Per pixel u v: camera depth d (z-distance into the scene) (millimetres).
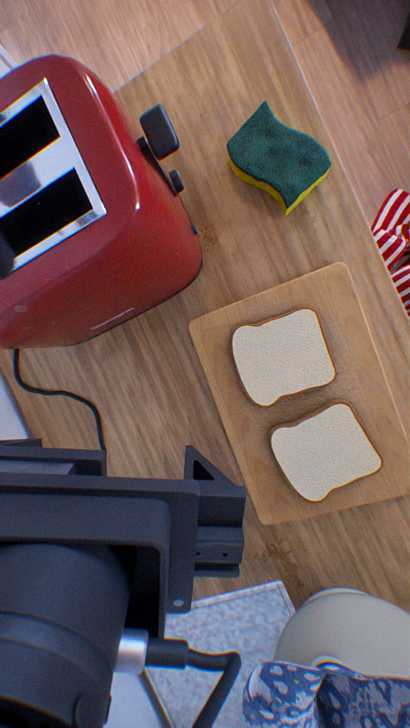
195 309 391
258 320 361
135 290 293
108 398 429
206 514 145
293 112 344
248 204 364
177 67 362
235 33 346
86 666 75
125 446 432
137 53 1235
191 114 365
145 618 124
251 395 360
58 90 200
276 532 403
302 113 342
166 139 217
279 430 358
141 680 478
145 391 417
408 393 353
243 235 369
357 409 351
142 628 120
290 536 400
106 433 436
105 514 102
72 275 217
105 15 1243
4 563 87
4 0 1317
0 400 450
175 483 114
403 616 316
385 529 376
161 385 411
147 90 372
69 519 99
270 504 384
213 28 350
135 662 96
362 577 388
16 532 93
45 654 70
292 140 323
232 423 382
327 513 387
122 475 438
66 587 84
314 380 344
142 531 96
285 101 344
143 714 455
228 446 403
